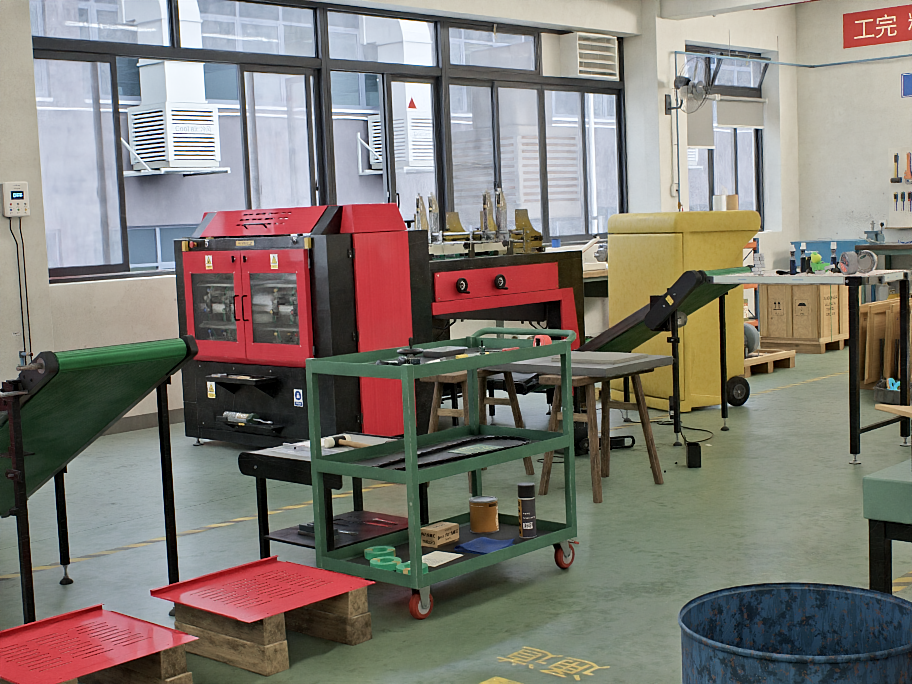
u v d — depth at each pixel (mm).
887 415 8332
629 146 13402
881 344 9426
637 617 4438
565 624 4396
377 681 3930
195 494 6787
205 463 7661
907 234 14721
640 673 3903
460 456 4783
